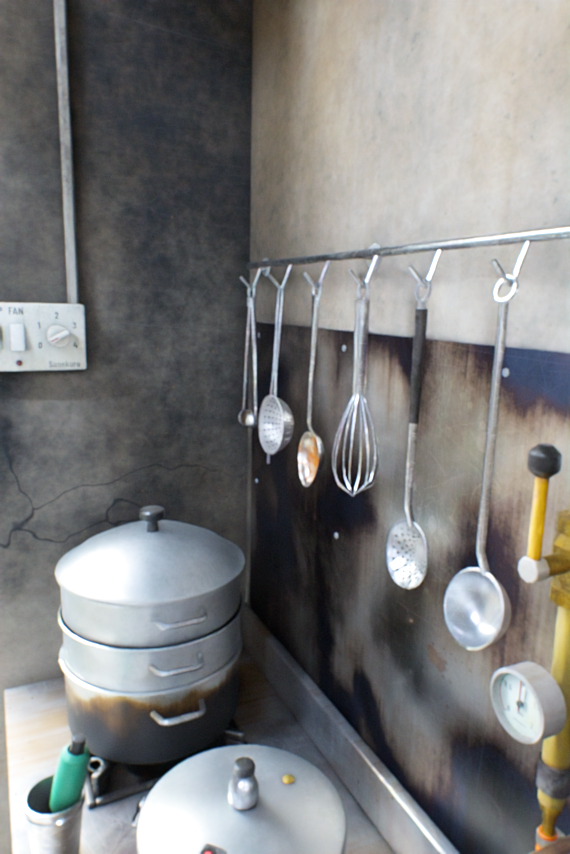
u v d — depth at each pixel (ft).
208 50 3.681
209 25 3.659
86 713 3.004
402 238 2.561
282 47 3.428
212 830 2.074
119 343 3.766
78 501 3.834
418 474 2.535
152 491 4.021
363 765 2.905
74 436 3.754
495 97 2.068
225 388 4.104
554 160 1.874
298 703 3.513
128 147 3.591
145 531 3.206
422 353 2.200
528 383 1.993
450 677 2.432
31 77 3.330
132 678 2.887
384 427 2.734
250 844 2.027
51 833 2.503
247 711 3.614
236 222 3.935
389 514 2.739
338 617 3.212
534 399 1.975
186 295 3.885
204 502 4.188
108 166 3.565
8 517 3.680
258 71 3.728
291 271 3.491
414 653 2.635
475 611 2.098
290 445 3.605
